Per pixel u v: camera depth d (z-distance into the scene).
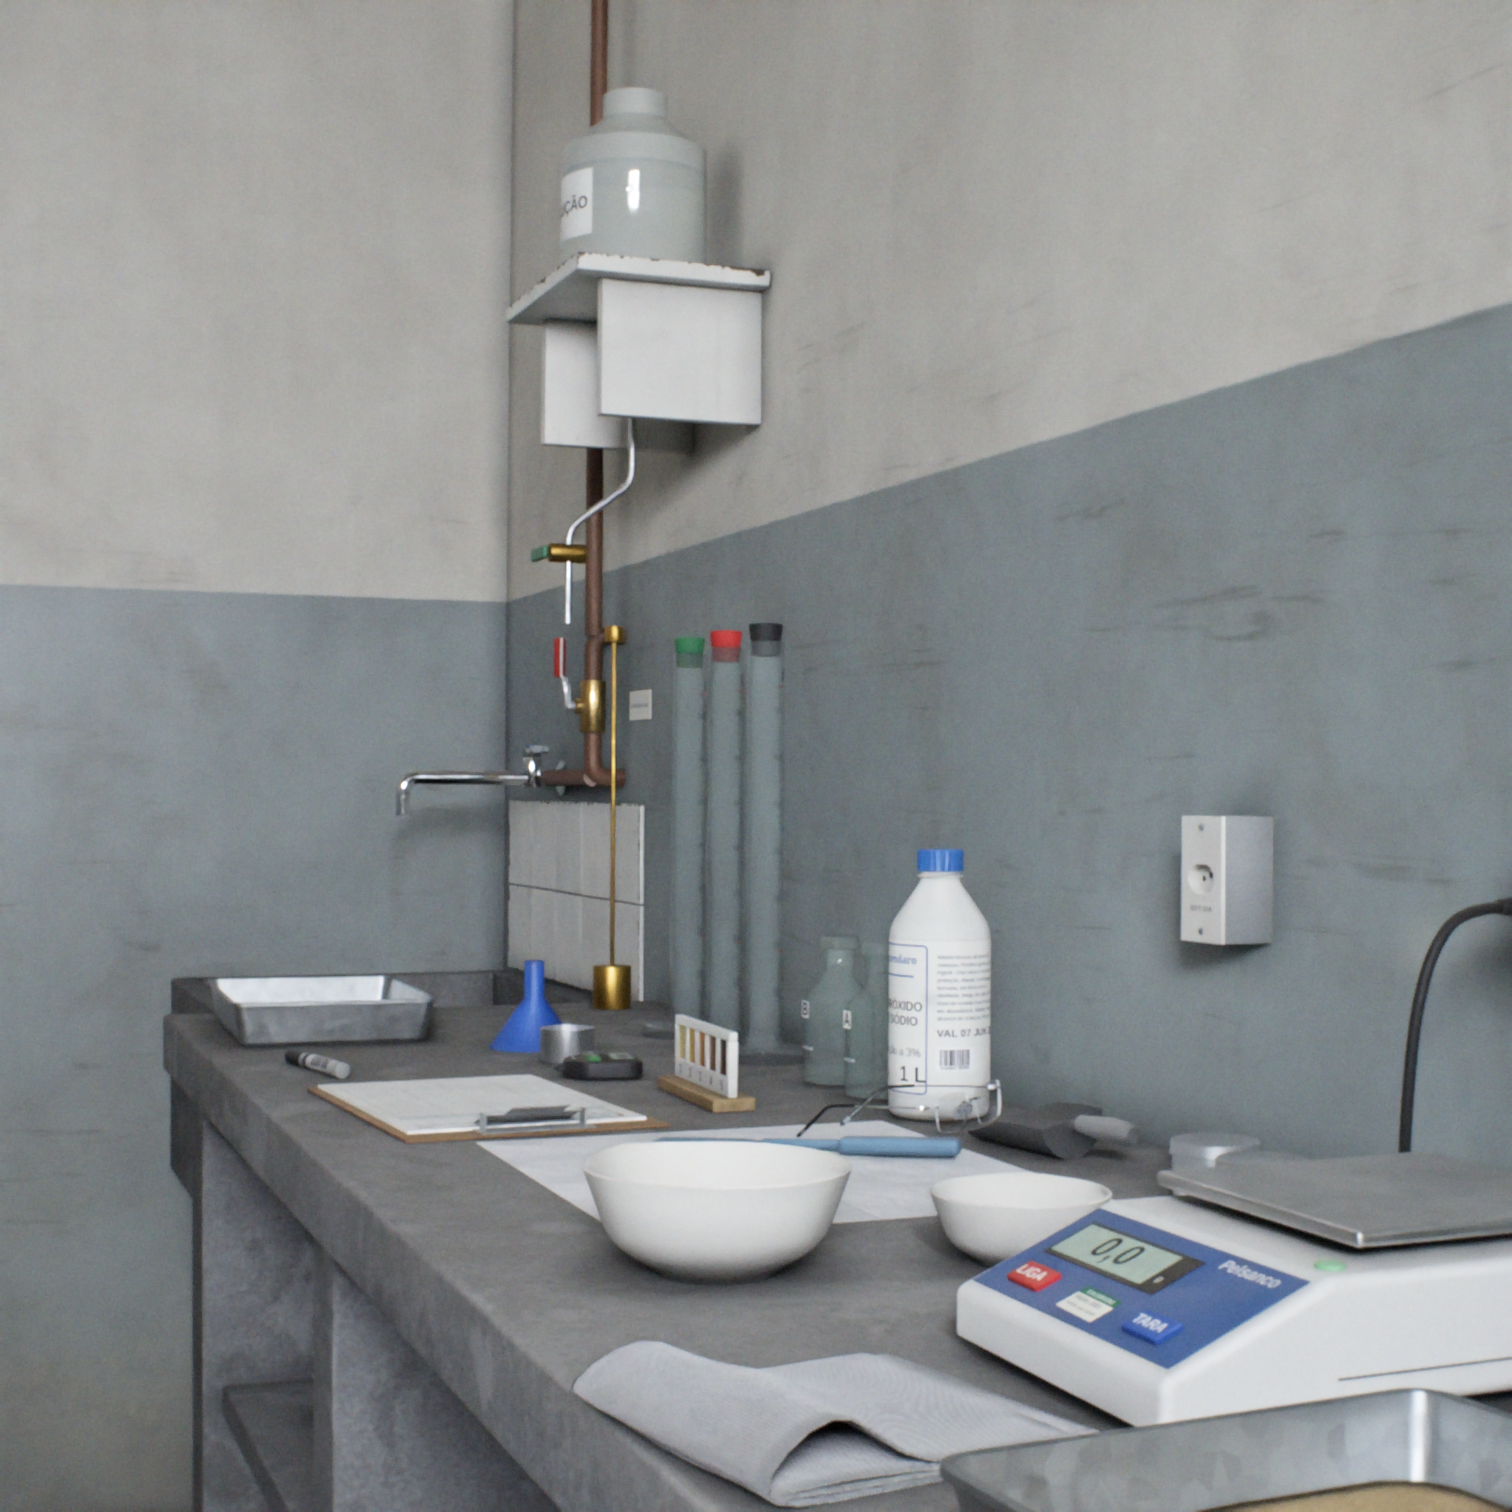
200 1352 2.617
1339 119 1.548
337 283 3.601
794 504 2.503
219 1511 2.608
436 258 3.663
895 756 2.240
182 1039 2.507
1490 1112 1.389
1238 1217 1.087
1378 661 1.504
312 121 3.589
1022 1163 1.665
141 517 3.482
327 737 3.586
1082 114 1.894
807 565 2.465
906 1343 1.119
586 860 3.228
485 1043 2.427
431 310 3.658
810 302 2.465
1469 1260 0.985
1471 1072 1.407
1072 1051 1.894
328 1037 2.393
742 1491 0.879
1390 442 1.493
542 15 3.542
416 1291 1.350
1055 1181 1.355
